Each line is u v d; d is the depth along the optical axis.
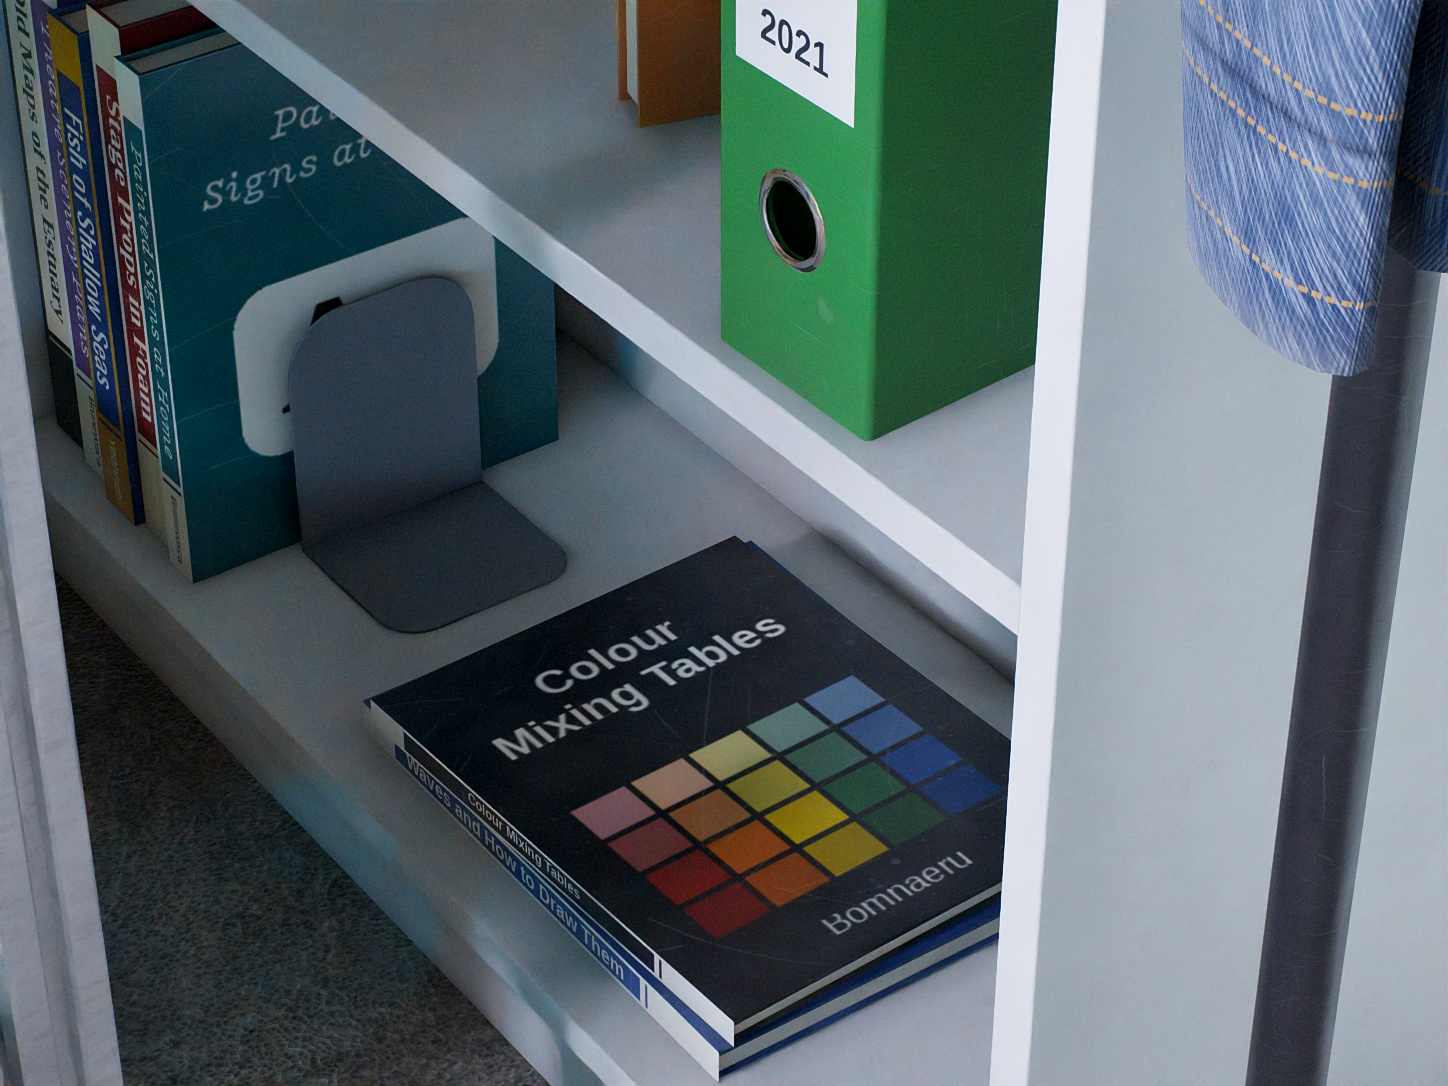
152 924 1.564
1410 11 0.535
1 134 1.646
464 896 1.448
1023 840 1.060
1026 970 1.085
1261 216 0.576
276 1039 1.504
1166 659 1.043
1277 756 1.105
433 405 1.650
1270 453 1.025
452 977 1.530
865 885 1.410
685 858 1.423
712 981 1.364
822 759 1.475
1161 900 1.105
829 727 1.493
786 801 1.453
